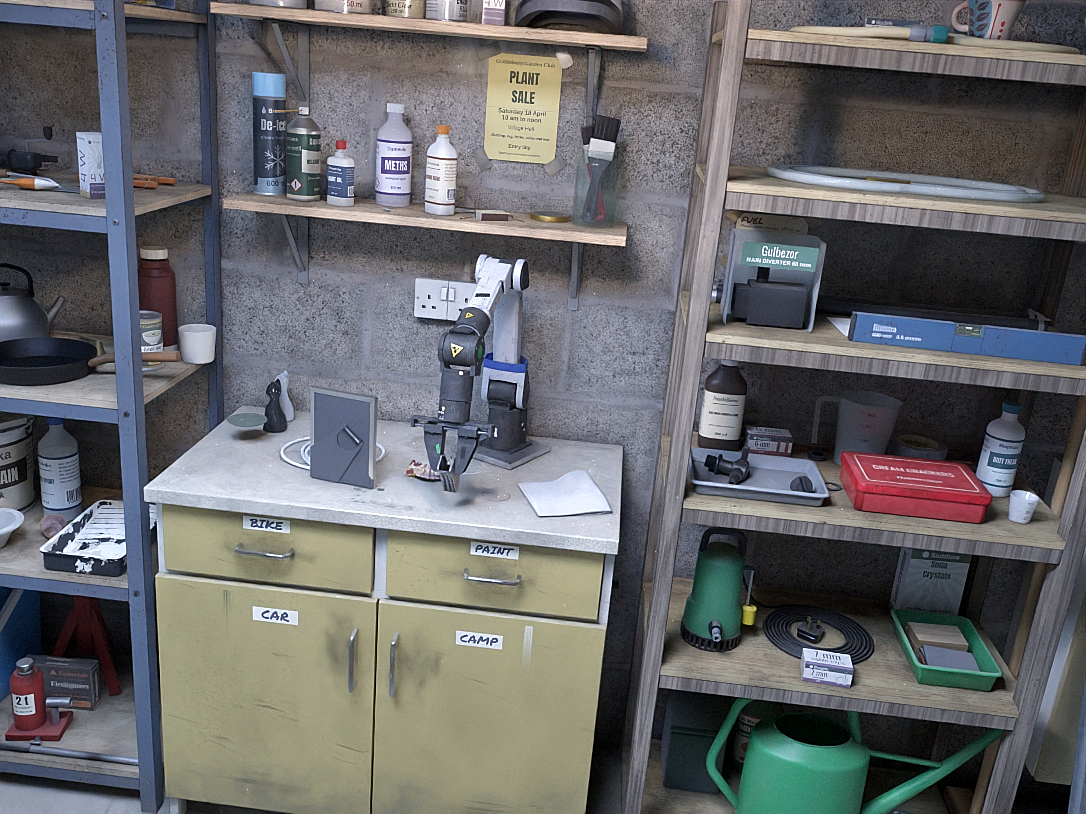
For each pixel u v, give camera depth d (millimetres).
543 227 1979
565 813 2053
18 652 2401
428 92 2097
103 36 1690
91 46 2131
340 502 1890
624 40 1805
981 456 2026
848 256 2124
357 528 1894
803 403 2232
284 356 2311
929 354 1753
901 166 2059
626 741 2468
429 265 2213
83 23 1689
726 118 1655
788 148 2067
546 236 1967
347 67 2097
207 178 2173
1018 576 2315
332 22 1841
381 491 1952
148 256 2125
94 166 1853
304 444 2151
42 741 2244
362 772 2067
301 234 2211
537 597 1906
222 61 2116
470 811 2073
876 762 2505
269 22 2081
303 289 2256
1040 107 2000
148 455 2422
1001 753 2012
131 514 1972
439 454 1816
